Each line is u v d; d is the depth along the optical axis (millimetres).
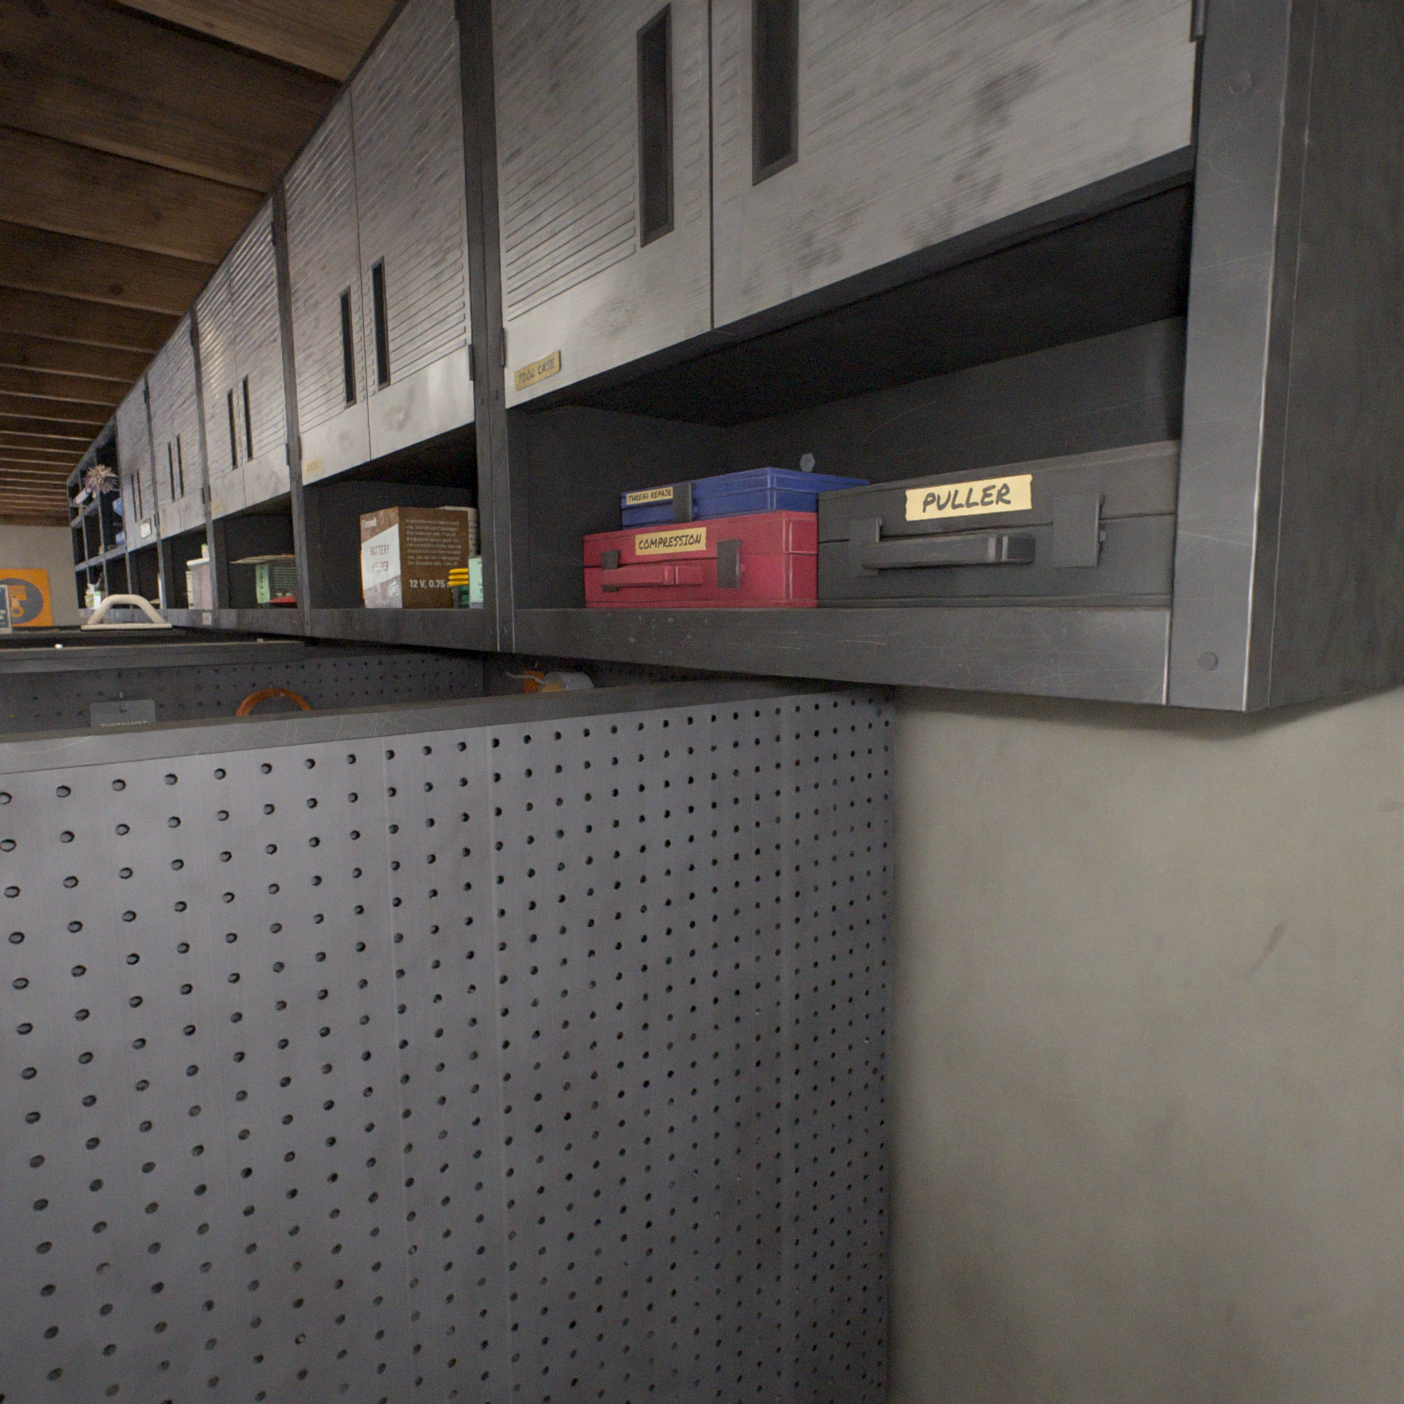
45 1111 500
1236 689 385
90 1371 525
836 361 789
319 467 1356
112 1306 530
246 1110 565
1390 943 627
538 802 675
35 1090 497
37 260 1936
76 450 3984
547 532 947
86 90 1317
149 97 1364
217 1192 559
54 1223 507
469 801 641
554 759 681
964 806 892
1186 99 384
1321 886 656
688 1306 813
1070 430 748
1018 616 464
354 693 1547
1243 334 373
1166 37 388
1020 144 443
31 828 486
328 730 577
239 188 1802
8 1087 489
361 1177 615
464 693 1671
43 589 6742
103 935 510
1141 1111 775
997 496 545
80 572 4776
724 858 796
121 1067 521
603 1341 756
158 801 521
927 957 942
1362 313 428
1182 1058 744
